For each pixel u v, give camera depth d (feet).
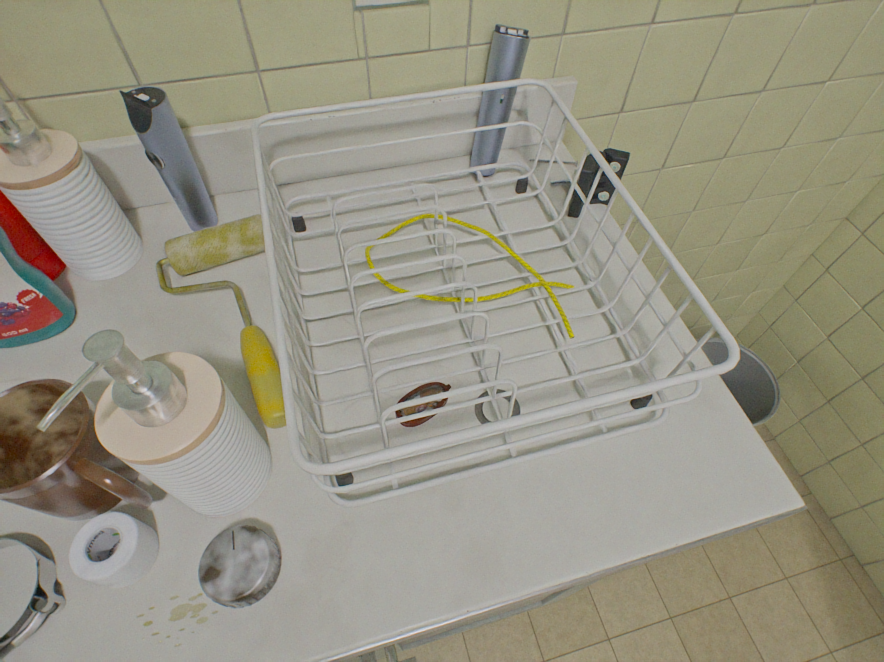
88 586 1.167
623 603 3.721
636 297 1.683
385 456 0.952
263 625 1.131
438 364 1.521
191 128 1.718
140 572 1.156
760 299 4.149
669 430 1.417
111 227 1.583
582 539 1.248
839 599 3.767
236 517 1.260
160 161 1.535
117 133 1.691
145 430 0.955
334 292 1.667
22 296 1.400
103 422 0.963
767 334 4.303
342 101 1.813
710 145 2.512
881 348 3.400
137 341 1.544
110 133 1.685
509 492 1.310
